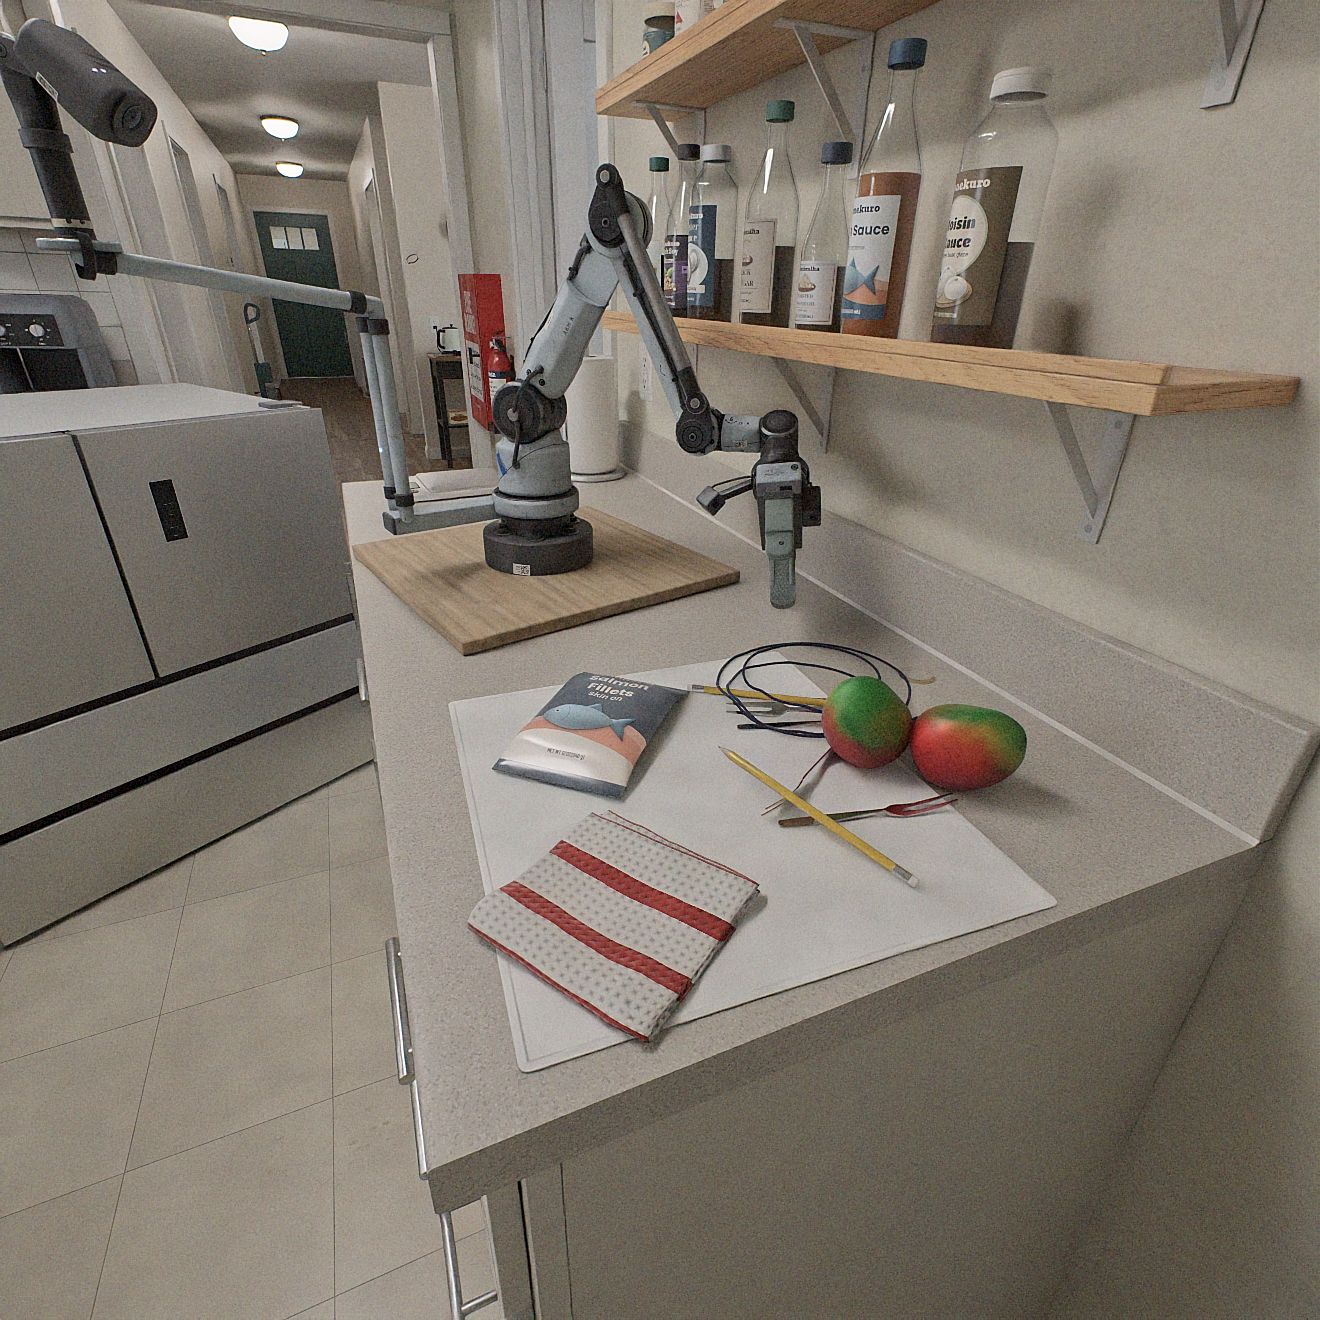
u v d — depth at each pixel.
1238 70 0.518
